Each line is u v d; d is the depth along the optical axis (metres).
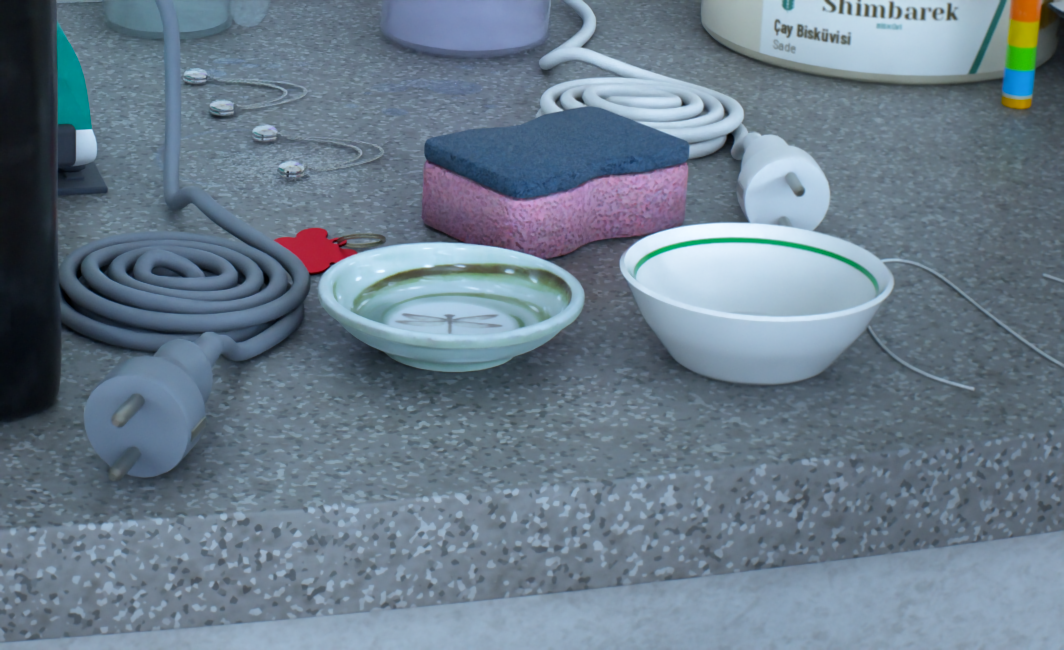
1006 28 1.317
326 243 1.067
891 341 0.987
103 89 1.277
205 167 1.169
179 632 0.888
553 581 0.871
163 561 0.836
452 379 0.947
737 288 1.003
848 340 0.938
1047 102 1.290
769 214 1.089
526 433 0.903
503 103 1.271
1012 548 0.962
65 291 0.993
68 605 0.832
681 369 0.959
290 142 1.206
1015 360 0.969
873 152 1.209
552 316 0.971
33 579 0.827
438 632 0.912
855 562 0.946
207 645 0.892
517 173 1.057
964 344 0.984
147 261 1.010
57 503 0.841
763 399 0.933
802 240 1.003
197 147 1.196
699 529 0.879
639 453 0.888
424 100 1.273
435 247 1.013
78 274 1.027
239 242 1.040
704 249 1.006
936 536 0.904
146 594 0.837
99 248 1.034
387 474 0.869
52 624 0.832
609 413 0.920
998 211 1.132
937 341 0.987
